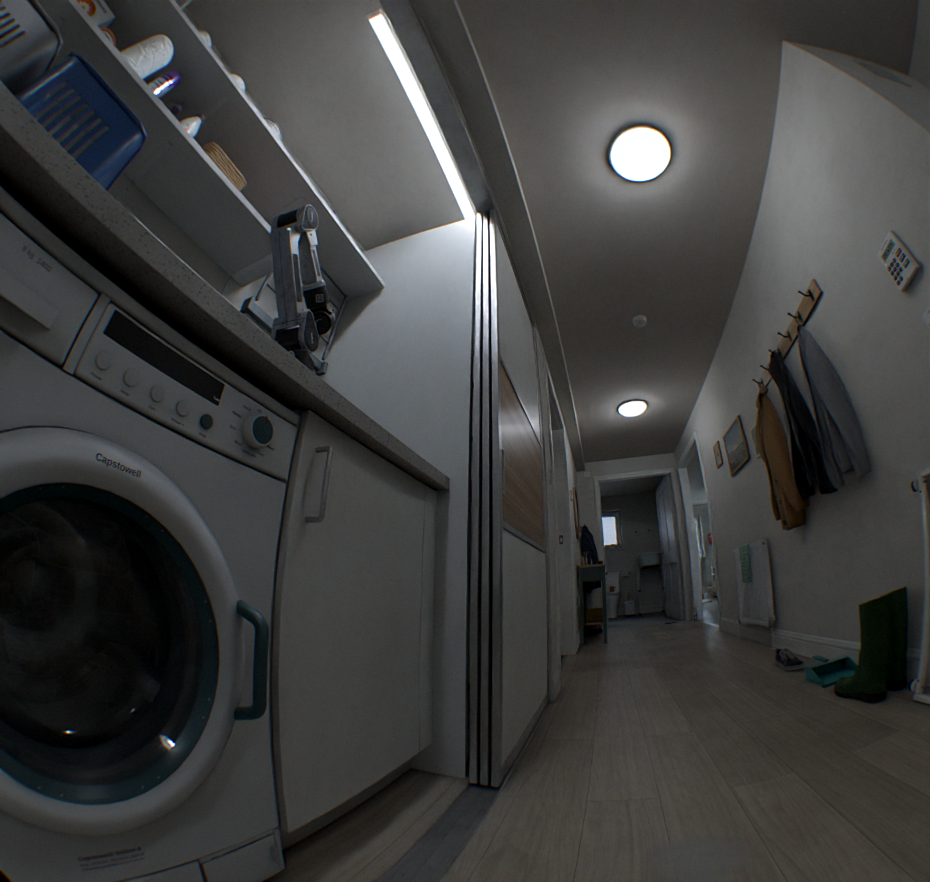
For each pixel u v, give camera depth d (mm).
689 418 3936
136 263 293
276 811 342
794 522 1550
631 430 4268
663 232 1779
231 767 315
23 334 178
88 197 203
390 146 1381
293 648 501
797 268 1314
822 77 578
